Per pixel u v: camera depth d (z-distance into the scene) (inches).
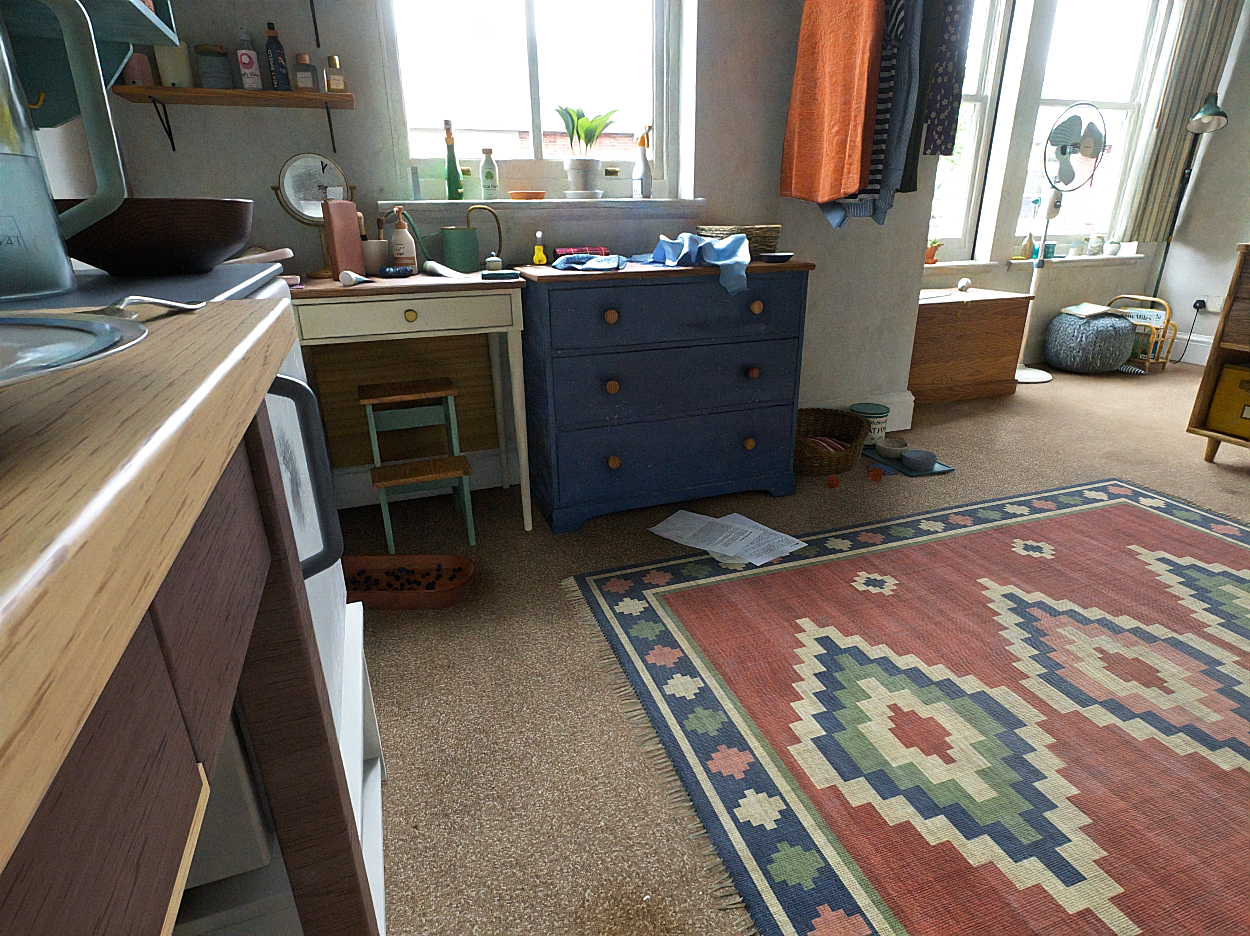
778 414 86.66
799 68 84.09
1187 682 53.87
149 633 7.93
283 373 27.82
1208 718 50.08
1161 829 41.22
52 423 6.60
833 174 82.17
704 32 85.15
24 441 6.06
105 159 21.09
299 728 18.04
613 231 89.68
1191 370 156.22
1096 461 101.42
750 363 82.73
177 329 12.18
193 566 10.37
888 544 76.83
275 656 17.14
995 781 44.85
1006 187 146.55
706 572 71.49
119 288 21.98
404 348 84.32
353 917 20.79
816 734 49.09
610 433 79.50
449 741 49.30
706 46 85.79
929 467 98.38
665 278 75.41
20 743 3.43
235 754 22.03
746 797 43.93
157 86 64.22
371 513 87.52
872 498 89.67
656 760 47.24
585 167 85.09
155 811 7.39
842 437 106.08
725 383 82.49
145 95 64.79
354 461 86.90
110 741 6.61
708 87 87.58
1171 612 63.17
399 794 44.84
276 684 17.40
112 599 4.69
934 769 45.88
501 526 83.28
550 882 38.77
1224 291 155.61
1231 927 35.55
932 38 74.21
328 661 28.72
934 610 64.05
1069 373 155.22
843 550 75.67
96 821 6.13
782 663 56.88
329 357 81.74
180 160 71.65
